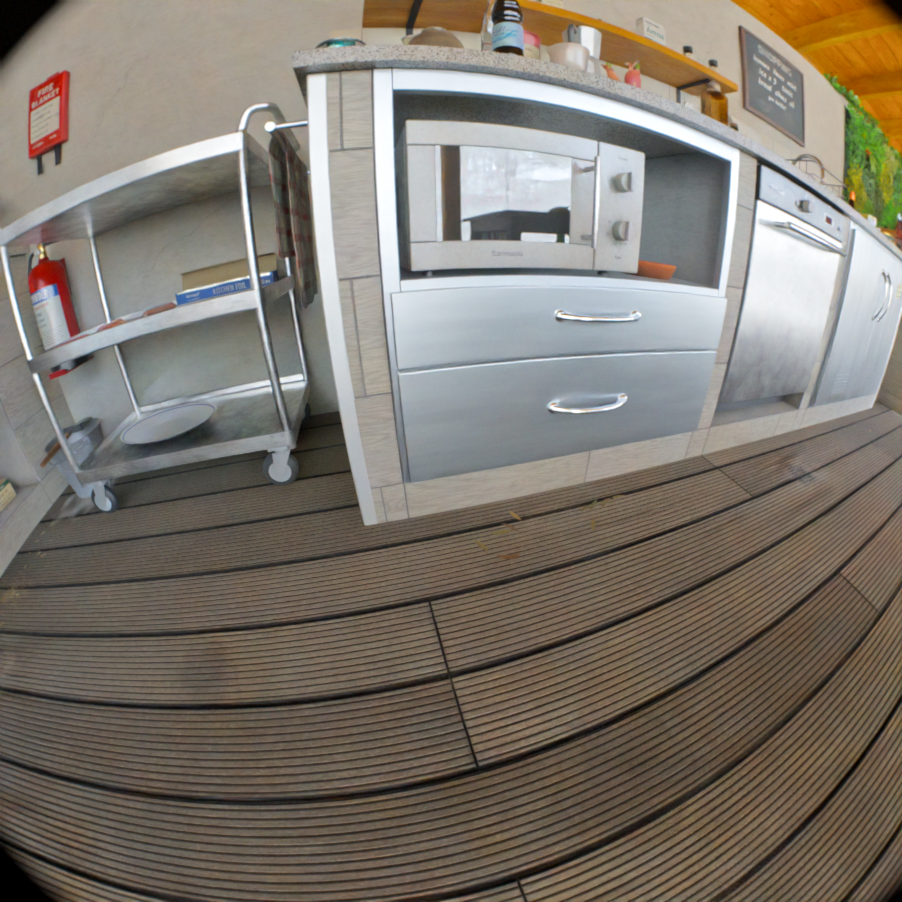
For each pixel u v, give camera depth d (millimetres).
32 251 618
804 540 694
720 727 393
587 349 710
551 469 876
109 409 1017
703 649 514
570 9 719
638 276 785
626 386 786
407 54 352
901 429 1224
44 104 348
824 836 192
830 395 1132
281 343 1143
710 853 240
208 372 1103
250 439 815
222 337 1064
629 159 537
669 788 334
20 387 672
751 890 175
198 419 950
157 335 974
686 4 699
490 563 719
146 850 201
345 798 360
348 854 278
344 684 494
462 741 425
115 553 674
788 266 754
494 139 477
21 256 588
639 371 775
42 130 400
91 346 565
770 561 657
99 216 541
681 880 221
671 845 265
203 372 1097
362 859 276
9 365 613
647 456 957
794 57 830
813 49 793
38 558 603
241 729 405
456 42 379
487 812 338
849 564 602
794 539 702
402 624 597
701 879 214
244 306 664
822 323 916
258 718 426
